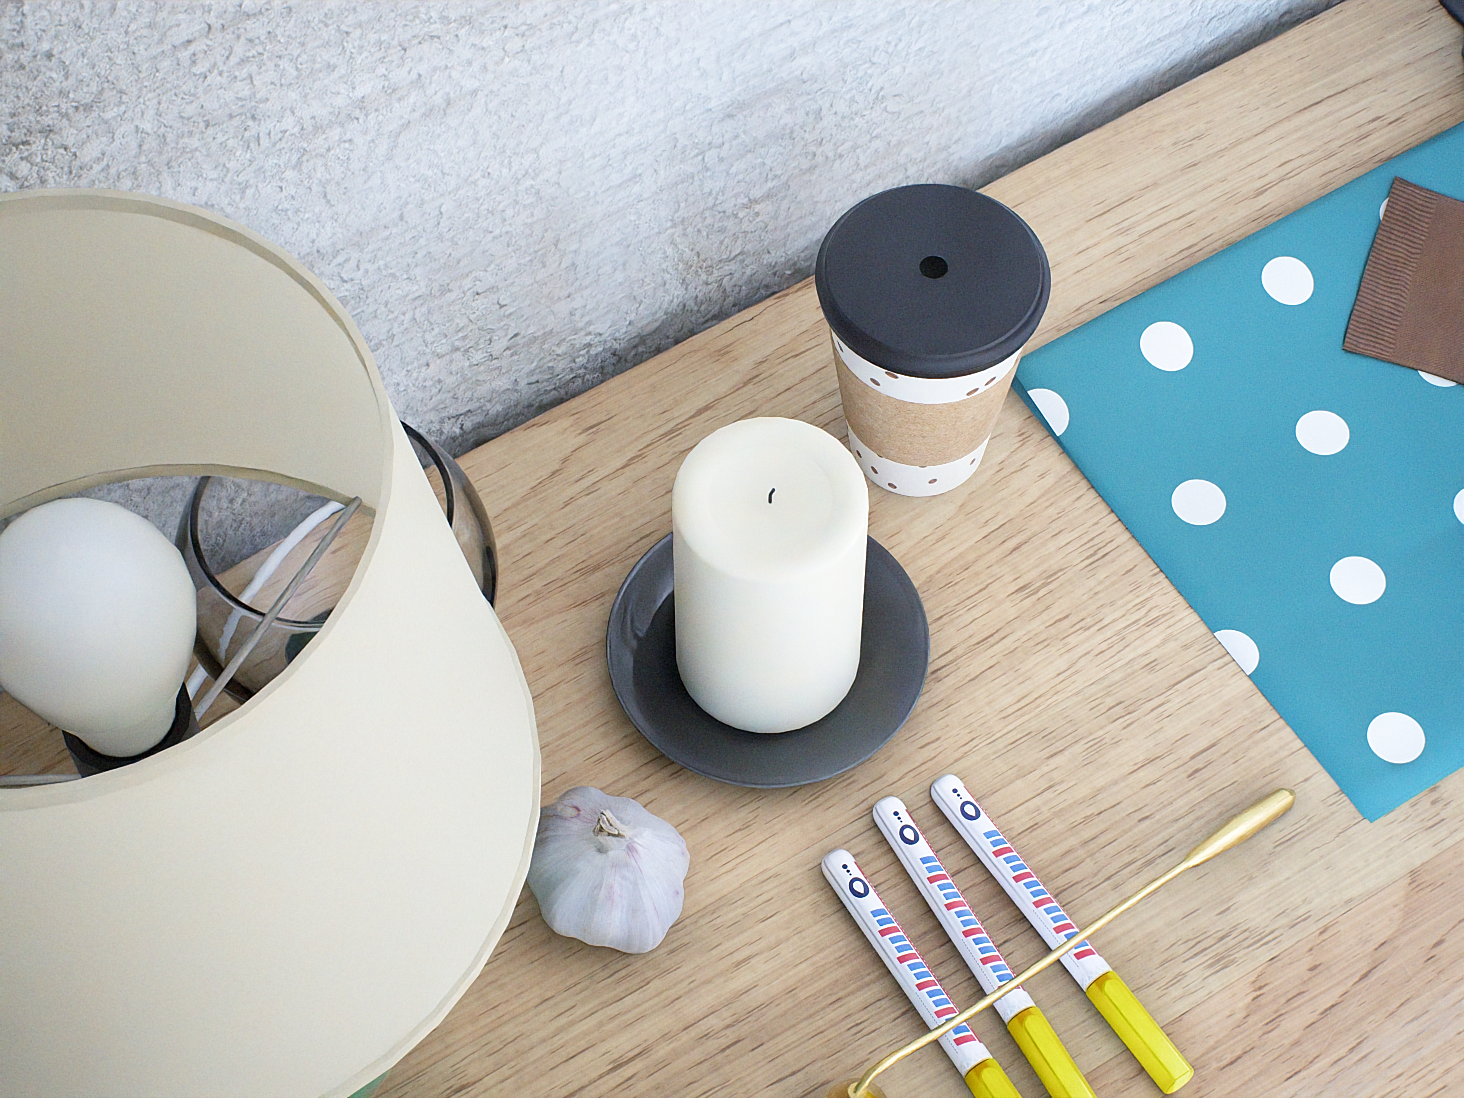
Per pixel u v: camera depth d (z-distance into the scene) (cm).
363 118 95.1
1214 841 100.6
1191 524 109.1
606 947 100.3
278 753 66.4
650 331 115.2
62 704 71.8
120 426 84.7
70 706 71.9
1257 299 113.8
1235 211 117.0
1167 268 115.5
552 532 109.1
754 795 103.4
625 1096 97.5
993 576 108.1
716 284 115.3
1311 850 102.2
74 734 75.2
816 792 103.4
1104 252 115.9
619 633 105.3
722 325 114.1
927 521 109.3
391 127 96.3
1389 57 121.2
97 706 72.0
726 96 105.7
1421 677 105.7
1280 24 124.9
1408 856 102.1
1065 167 118.2
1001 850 100.9
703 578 96.3
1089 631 106.8
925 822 102.8
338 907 71.9
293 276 71.3
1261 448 110.9
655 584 106.5
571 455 110.9
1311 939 100.4
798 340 113.7
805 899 101.3
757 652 98.8
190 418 84.5
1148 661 106.2
